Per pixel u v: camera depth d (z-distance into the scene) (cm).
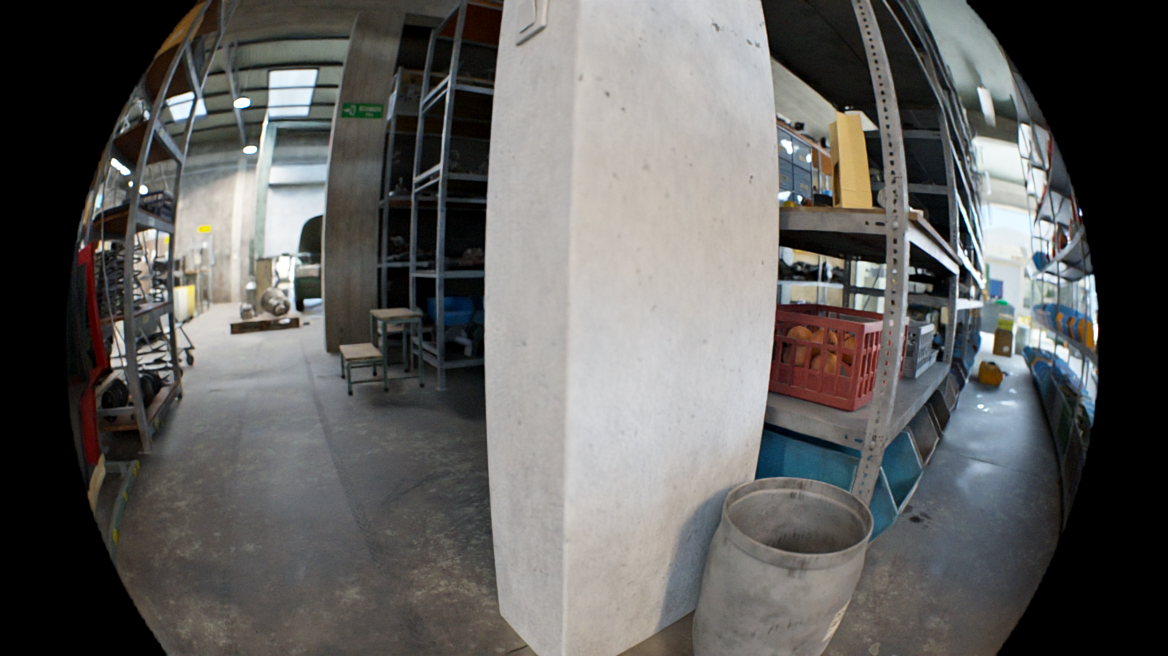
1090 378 259.5
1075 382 162.0
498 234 70.4
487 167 292.4
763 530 84.6
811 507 79.6
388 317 249.1
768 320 84.9
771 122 78.1
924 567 87.5
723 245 72.8
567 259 56.1
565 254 56.4
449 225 472.9
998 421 191.6
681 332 69.5
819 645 58.3
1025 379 296.4
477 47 443.4
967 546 88.8
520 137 63.2
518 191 64.6
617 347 62.2
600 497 65.0
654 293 64.8
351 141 332.9
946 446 169.1
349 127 328.4
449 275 257.5
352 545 106.3
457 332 294.0
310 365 307.2
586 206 55.5
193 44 113.8
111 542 46.9
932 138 134.8
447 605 89.1
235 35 293.1
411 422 207.8
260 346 369.9
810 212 82.3
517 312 67.2
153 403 149.6
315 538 105.4
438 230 249.5
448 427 204.9
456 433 198.2
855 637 70.3
